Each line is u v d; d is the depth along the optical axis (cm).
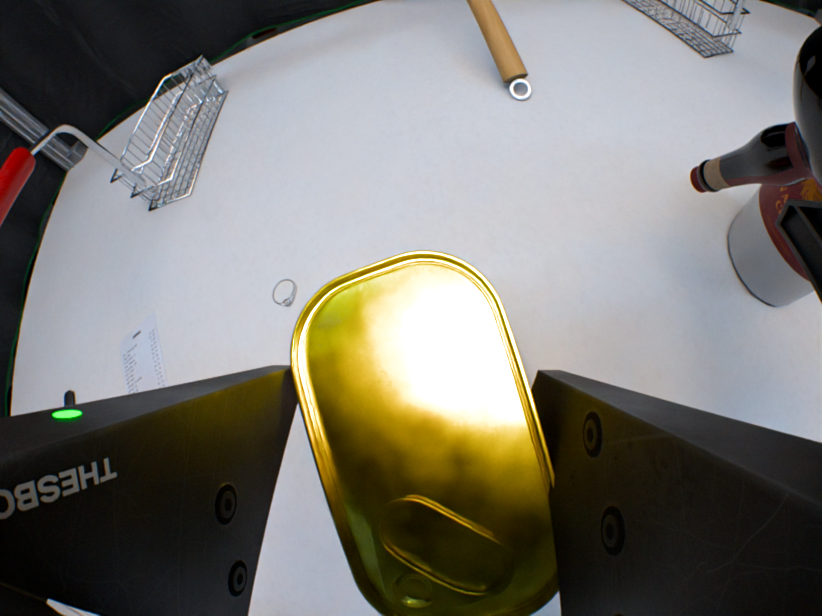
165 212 30.8
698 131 21.9
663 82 24.0
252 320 24.3
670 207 20.6
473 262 22.3
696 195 20.4
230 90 35.7
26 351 32.2
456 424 8.7
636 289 19.6
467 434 8.6
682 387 17.3
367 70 30.8
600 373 18.7
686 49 24.9
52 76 30.5
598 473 5.4
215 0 32.9
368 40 32.8
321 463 9.1
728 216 19.5
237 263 26.3
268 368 9.2
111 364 26.6
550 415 8.4
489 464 8.3
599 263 20.6
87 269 32.2
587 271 20.6
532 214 22.5
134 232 31.4
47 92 31.7
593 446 5.7
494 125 25.4
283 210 26.9
